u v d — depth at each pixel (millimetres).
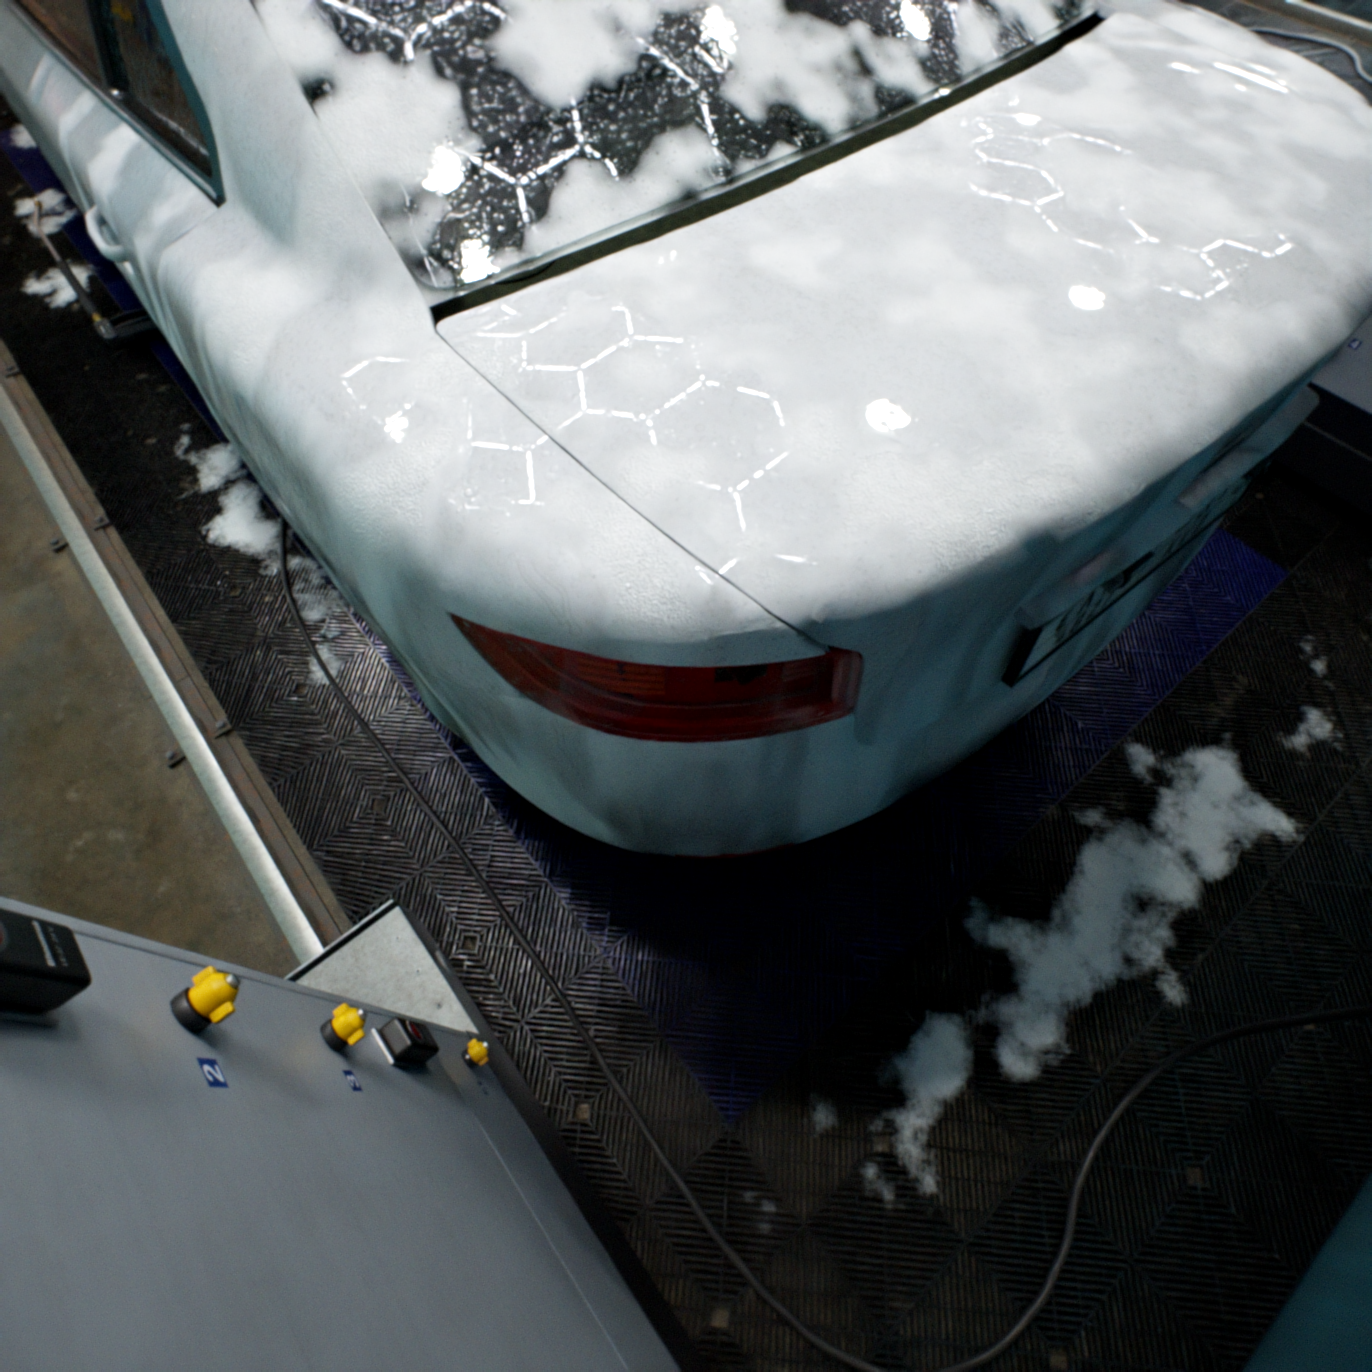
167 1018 477
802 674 859
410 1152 685
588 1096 1441
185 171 1087
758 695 905
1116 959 1529
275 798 1744
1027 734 1798
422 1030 874
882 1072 1454
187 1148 411
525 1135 1119
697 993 1528
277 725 1823
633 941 1579
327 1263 456
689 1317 1267
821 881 1620
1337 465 2008
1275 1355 1210
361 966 1366
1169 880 1604
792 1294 1278
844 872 1626
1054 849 1644
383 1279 501
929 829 1688
